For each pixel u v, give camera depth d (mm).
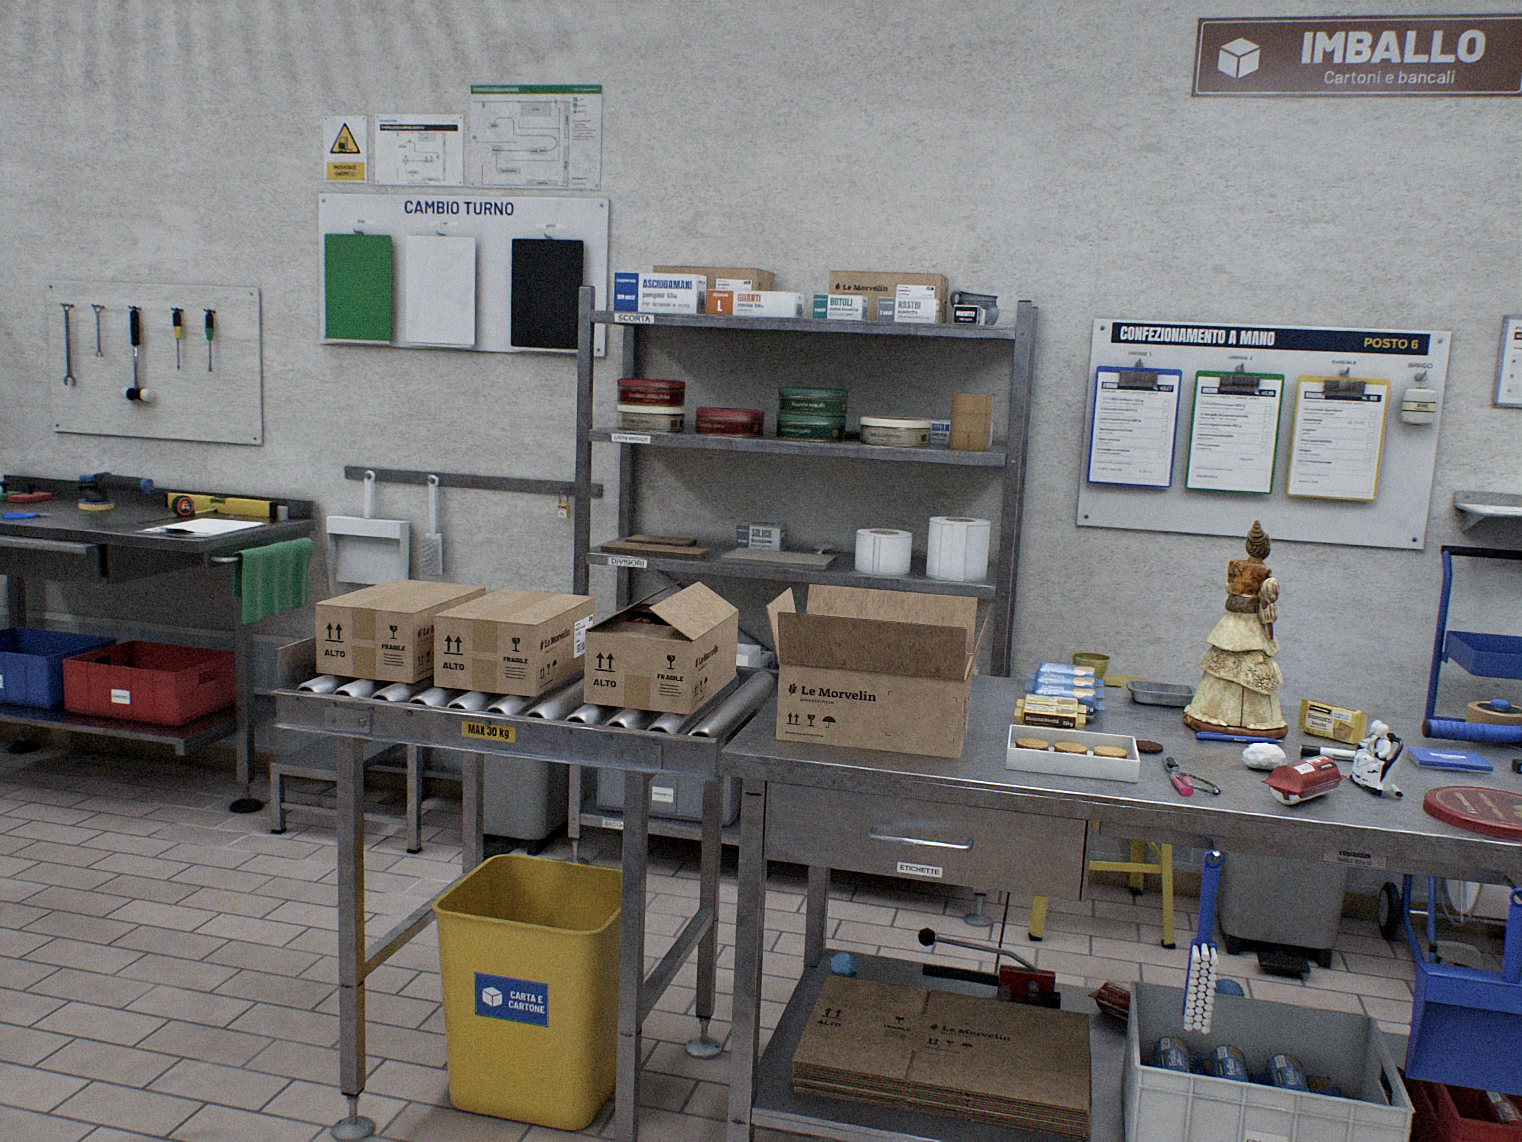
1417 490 3466
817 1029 2351
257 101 4108
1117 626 3720
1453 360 3411
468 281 3992
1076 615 3743
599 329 3941
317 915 3401
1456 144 3334
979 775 2014
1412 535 3485
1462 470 3445
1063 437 3676
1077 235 3586
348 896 2390
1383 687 3574
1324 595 3575
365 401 4177
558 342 3953
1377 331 3430
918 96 3630
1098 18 3489
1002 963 3304
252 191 4159
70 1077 2619
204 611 4440
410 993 3017
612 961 2526
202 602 4437
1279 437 3527
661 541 3809
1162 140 3498
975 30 3568
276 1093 2596
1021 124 3576
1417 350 3414
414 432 4152
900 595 2312
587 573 3674
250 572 3825
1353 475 3466
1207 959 1881
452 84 3947
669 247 3863
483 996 2495
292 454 4268
